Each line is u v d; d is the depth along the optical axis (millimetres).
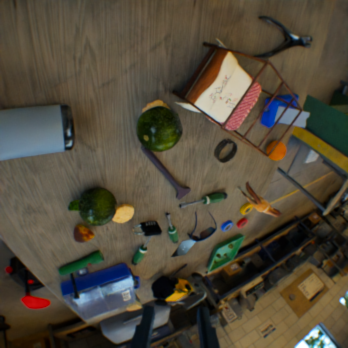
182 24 346
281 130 713
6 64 254
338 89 2234
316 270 4276
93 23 282
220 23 374
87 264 618
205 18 355
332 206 1755
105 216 445
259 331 3288
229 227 977
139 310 1235
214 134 569
